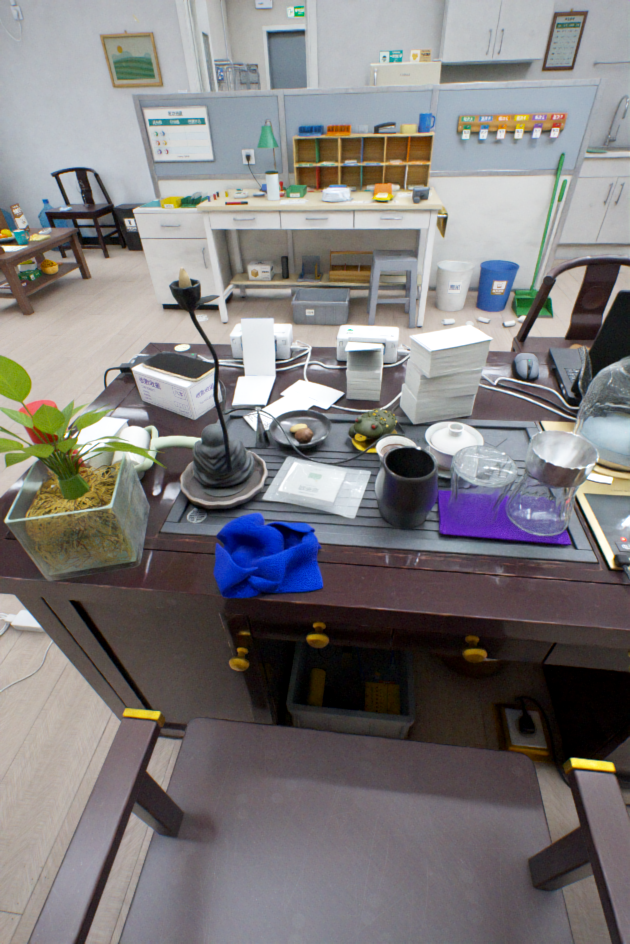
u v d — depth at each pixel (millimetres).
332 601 590
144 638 790
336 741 702
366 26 3733
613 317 792
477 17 3416
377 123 2865
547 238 2992
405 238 3287
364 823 622
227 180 3170
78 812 1013
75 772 1074
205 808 640
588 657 654
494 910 553
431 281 3464
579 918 864
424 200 2665
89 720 1165
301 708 1015
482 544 656
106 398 1013
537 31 3429
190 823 627
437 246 3298
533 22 3400
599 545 650
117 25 3901
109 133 4428
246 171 3118
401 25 3707
